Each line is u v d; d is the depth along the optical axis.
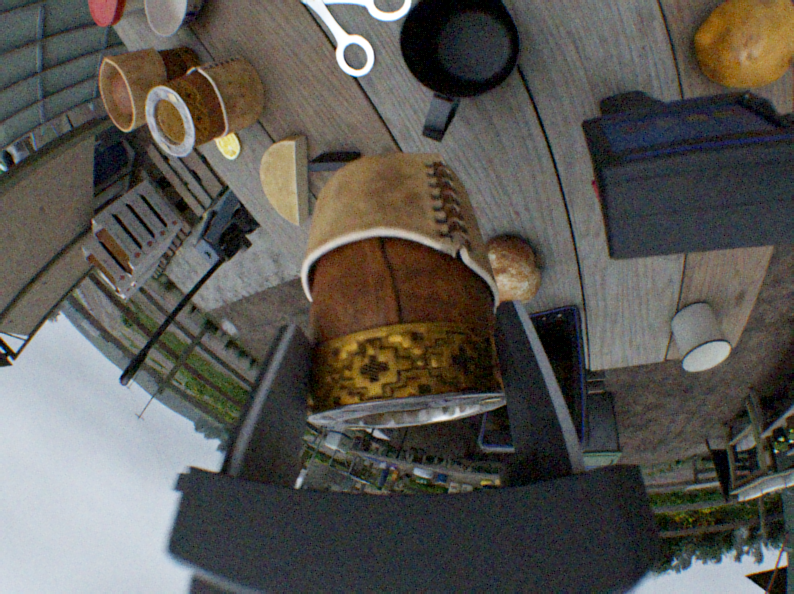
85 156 0.860
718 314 0.287
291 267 1.910
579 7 0.145
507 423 0.328
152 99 0.204
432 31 0.202
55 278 1.443
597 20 0.147
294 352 0.099
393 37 0.220
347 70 0.255
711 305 0.284
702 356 0.291
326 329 0.107
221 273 2.343
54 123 1.538
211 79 0.226
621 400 1.834
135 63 0.191
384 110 0.284
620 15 0.134
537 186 0.290
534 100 0.227
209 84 0.228
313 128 0.323
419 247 0.111
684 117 0.093
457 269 0.111
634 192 0.098
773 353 0.921
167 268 2.780
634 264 0.305
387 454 4.999
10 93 0.248
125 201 1.375
